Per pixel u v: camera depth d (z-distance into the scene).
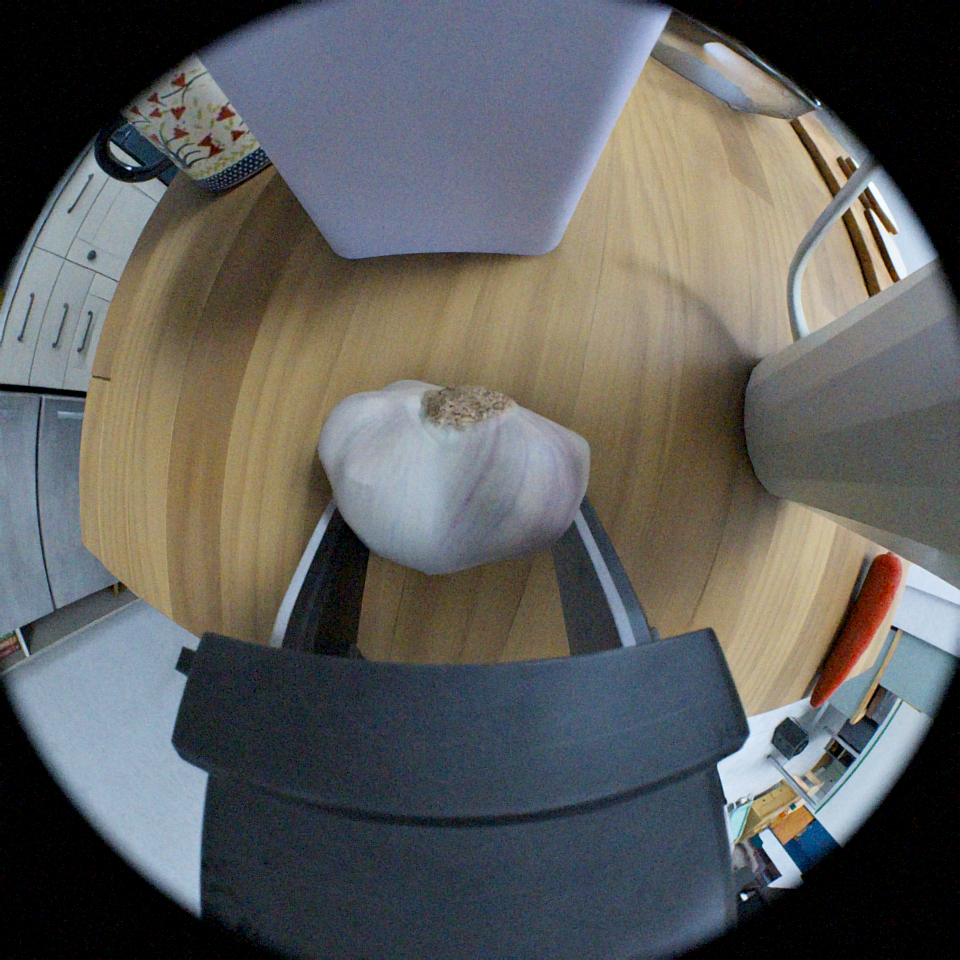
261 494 0.113
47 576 0.327
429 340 0.109
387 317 0.108
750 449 0.113
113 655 0.543
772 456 0.098
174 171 0.385
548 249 0.103
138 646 0.673
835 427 0.058
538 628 0.121
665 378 0.112
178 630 0.897
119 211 0.295
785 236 0.102
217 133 0.051
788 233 0.102
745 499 0.118
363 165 0.054
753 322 0.110
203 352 0.105
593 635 0.067
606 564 0.071
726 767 1.305
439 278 0.106
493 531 0.063
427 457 0.066
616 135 0.096
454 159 0.055
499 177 0.063
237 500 0.113
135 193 0.308
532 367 0.111
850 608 0.134
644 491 0.116
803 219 0.099
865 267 0.096
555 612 0.121
